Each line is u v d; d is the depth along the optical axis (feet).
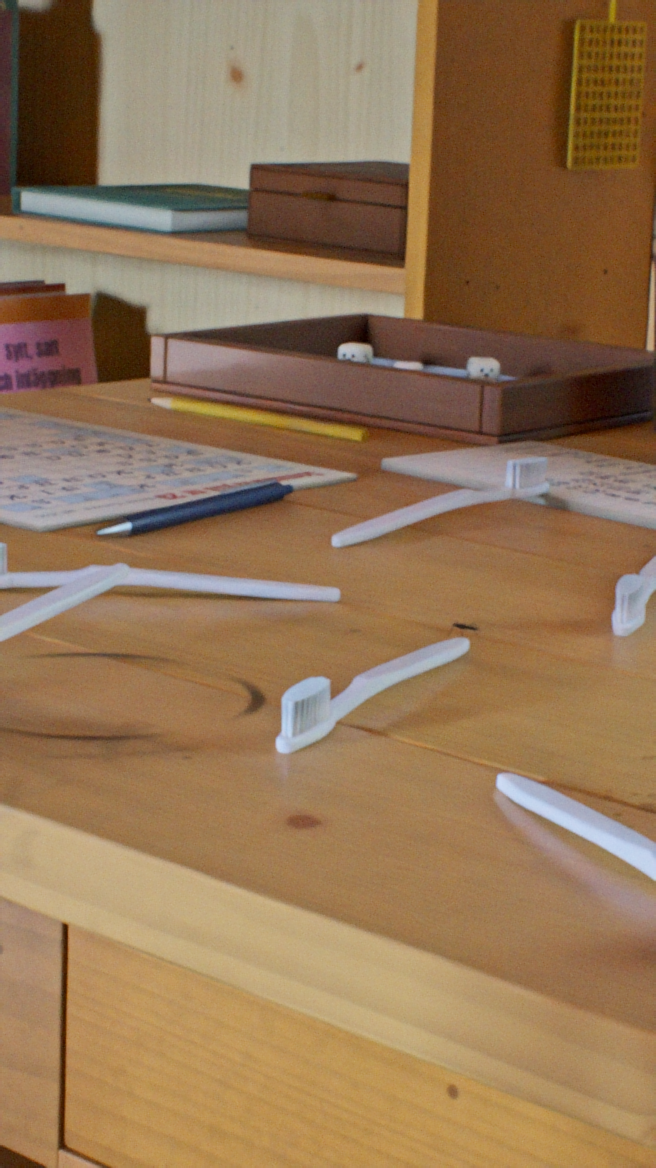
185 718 2.797
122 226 7.483
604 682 3.013
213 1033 2.590
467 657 3.101
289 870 2.331
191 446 4.367
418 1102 2.417
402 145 7.827
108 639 3.116
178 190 7.949
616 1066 2.027
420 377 4.604
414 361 5.343
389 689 2.945
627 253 7.222
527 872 2.352
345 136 7.972
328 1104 2.495
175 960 2.348
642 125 7.173
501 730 2.800
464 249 6.735
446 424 4.583
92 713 2.801
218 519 3.836
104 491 3.956
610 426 4.779
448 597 3.403
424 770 2.646
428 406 4.602
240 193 7.932
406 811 2.512
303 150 8.093
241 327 5.125
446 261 6.693
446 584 3.477
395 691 2.938
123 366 8.752
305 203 7.122
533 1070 2.083
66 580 3.336
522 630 3.243
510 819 2.500
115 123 8.631
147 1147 2.677
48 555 3.553
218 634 3.162
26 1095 2.802
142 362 8.688
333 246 7.073
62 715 2.789
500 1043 2.103
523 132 6.822
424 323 5.317
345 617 3.273
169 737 2.724
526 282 6.934
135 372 8.717
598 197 7.090
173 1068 2.636
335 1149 2.497
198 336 5.025
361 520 3.871
